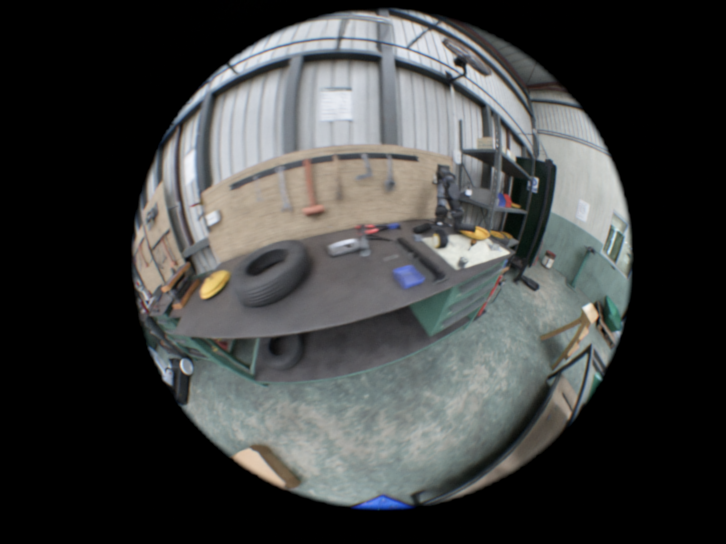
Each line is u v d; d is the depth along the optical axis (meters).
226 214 0.496
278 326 0.292
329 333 0.947
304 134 0.565
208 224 0.418
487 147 0.679
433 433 0.370
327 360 0.754
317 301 0.385
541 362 0.482
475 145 0.959
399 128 0.747
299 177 0.624
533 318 0.927
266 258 0.517
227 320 0.257
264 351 0.634
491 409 0.389
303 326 0.306
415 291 0.418
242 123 0.294
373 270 0.516
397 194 0.896
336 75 0.347
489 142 0.638
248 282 0.308
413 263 0.547
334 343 0.876
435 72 0.376
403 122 0.711
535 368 0.475
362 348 0.855
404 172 0.827
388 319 1.073
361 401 0.622
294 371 0.635
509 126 0.784
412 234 0.799
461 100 0.644
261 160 0.540
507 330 0.936
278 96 0.309
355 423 0.471
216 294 0.339
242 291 0.288
